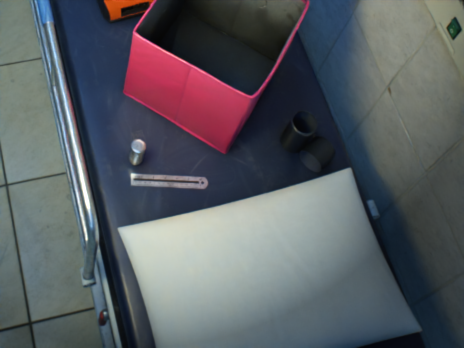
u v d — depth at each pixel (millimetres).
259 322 1515
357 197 1701
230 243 1588
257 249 1583
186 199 1735
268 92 1891
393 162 1841
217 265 1562
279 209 1644
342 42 1997
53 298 2375
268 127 1843
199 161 1785
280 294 1542
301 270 1568
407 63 1714
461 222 1607
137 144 1705
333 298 1552
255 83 1883
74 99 1855
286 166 1795
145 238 1611
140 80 1761
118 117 1824
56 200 2533
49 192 2544
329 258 1589
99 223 1752
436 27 1583
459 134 1565
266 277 1555
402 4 1693
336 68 2054
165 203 1726
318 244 1601
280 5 1760
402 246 1863
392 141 1830
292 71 1928
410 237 1820
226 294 1535
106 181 1743
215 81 1586
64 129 1736
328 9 2045
